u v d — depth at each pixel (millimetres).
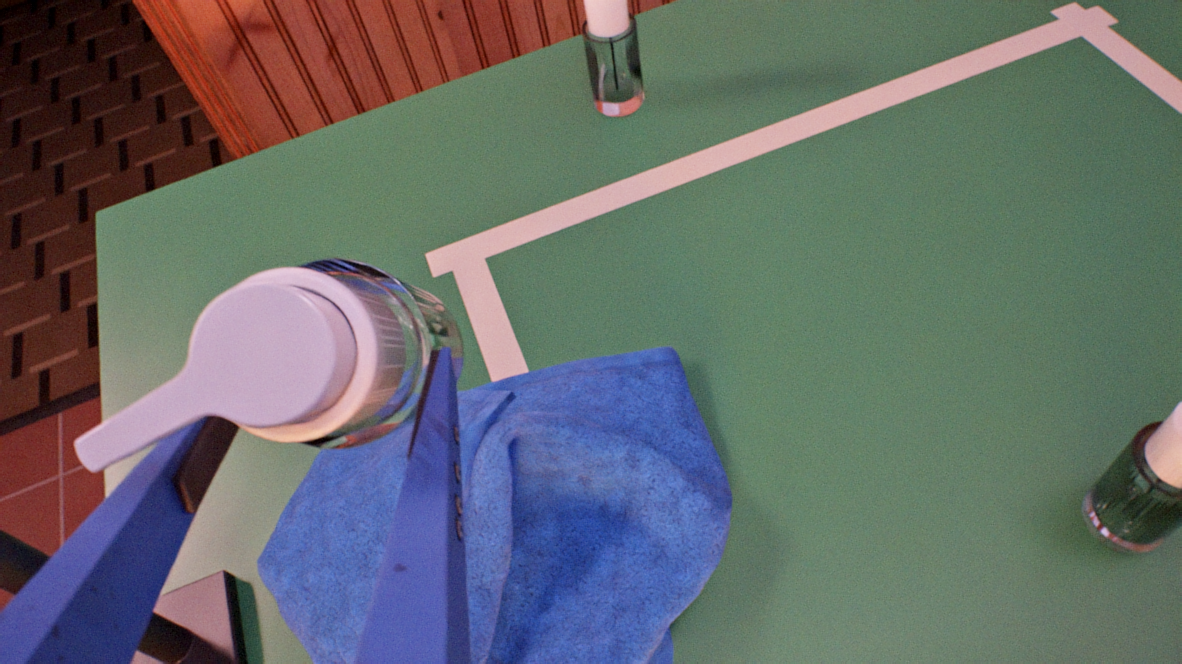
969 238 503
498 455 385
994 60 588
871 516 414
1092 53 580
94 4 2279
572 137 598
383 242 563
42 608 106
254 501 464
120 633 117
